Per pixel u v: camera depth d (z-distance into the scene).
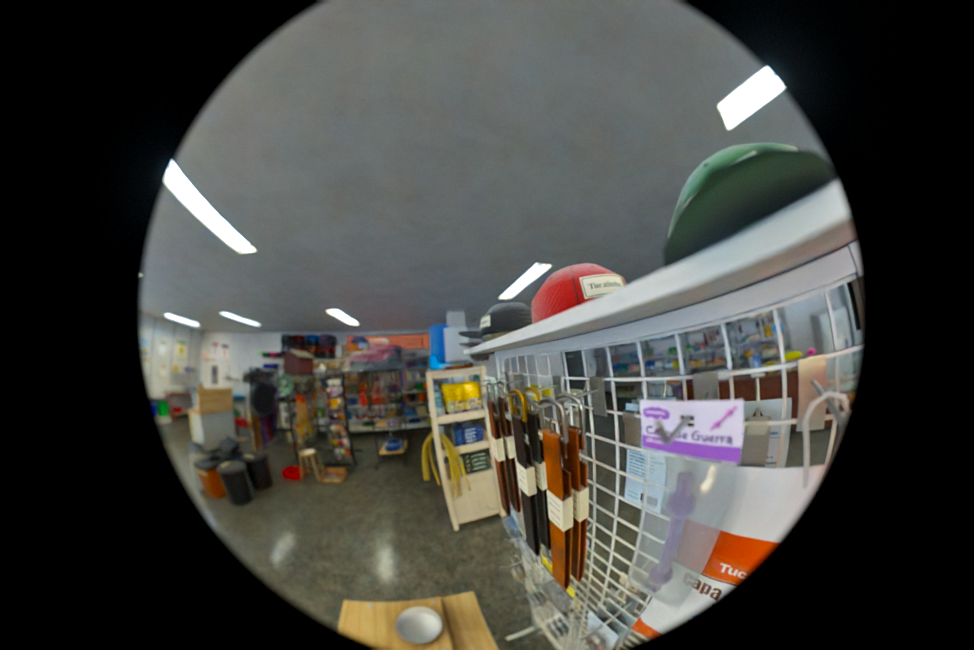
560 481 0.171
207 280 0.708
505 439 0.403
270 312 2.098
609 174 0.917
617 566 0.527
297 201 0.687
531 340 0.264
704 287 0.070
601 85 0.410
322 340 3.775
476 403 1.779
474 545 0.998
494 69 0.378
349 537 0.780
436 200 1.049
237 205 0.435
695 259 0.063
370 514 1.211
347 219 0.991
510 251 1.797
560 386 0.325
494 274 2.280
